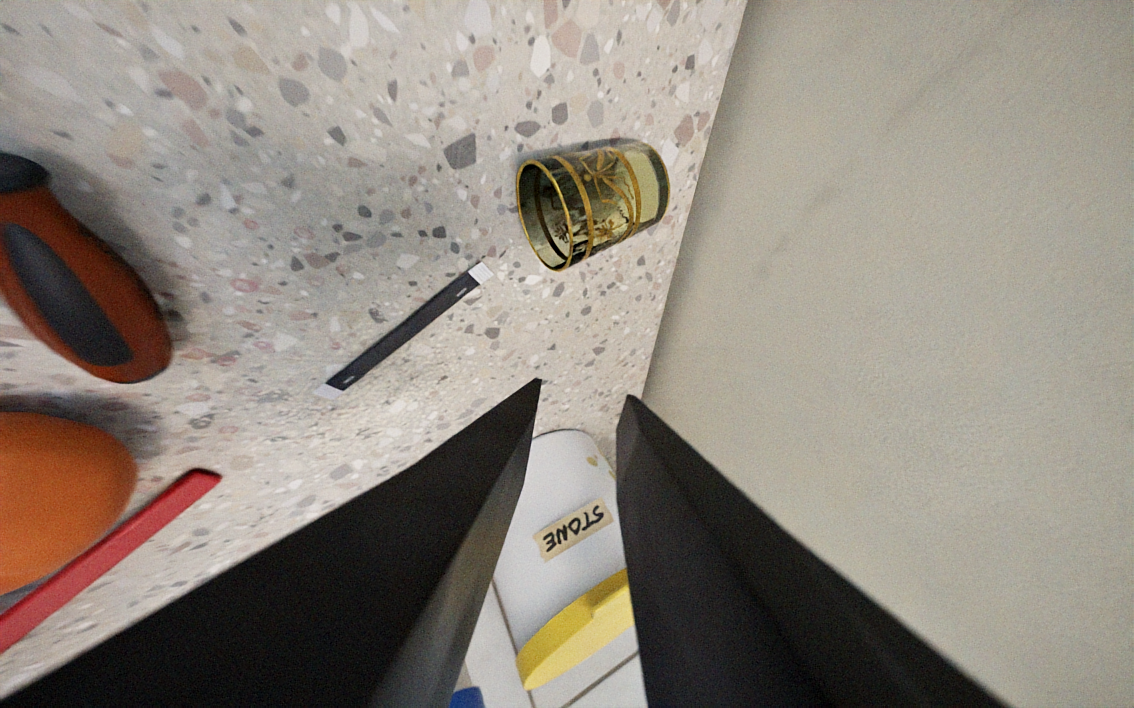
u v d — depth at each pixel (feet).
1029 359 0.576
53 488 0.542
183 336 0.621
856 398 0.786
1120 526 0.572
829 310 0.772
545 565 1.045
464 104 0.585
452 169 0.632
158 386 0.654
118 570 0.854
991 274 0.576
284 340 0.689
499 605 1.645
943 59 0.556
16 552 0.535
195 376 0.666
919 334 0.664
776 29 0.709
